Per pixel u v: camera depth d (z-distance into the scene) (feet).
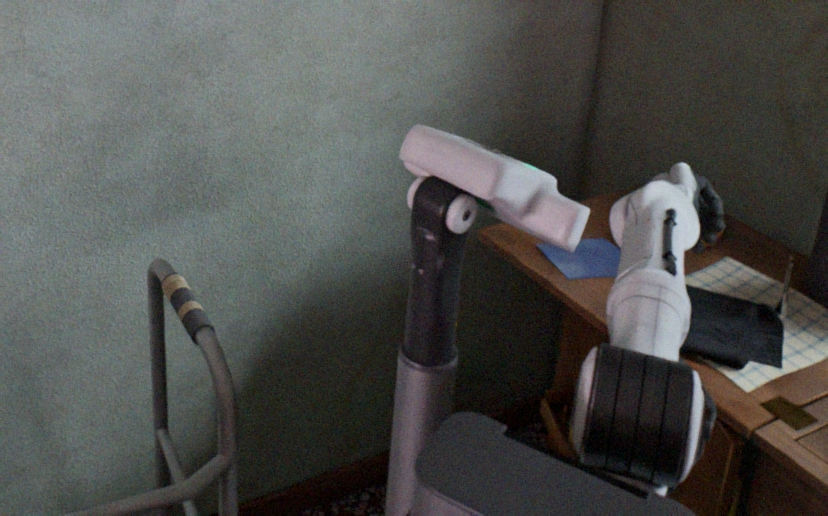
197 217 5.927
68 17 5.222
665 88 6.548
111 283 5.788
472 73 6.583
